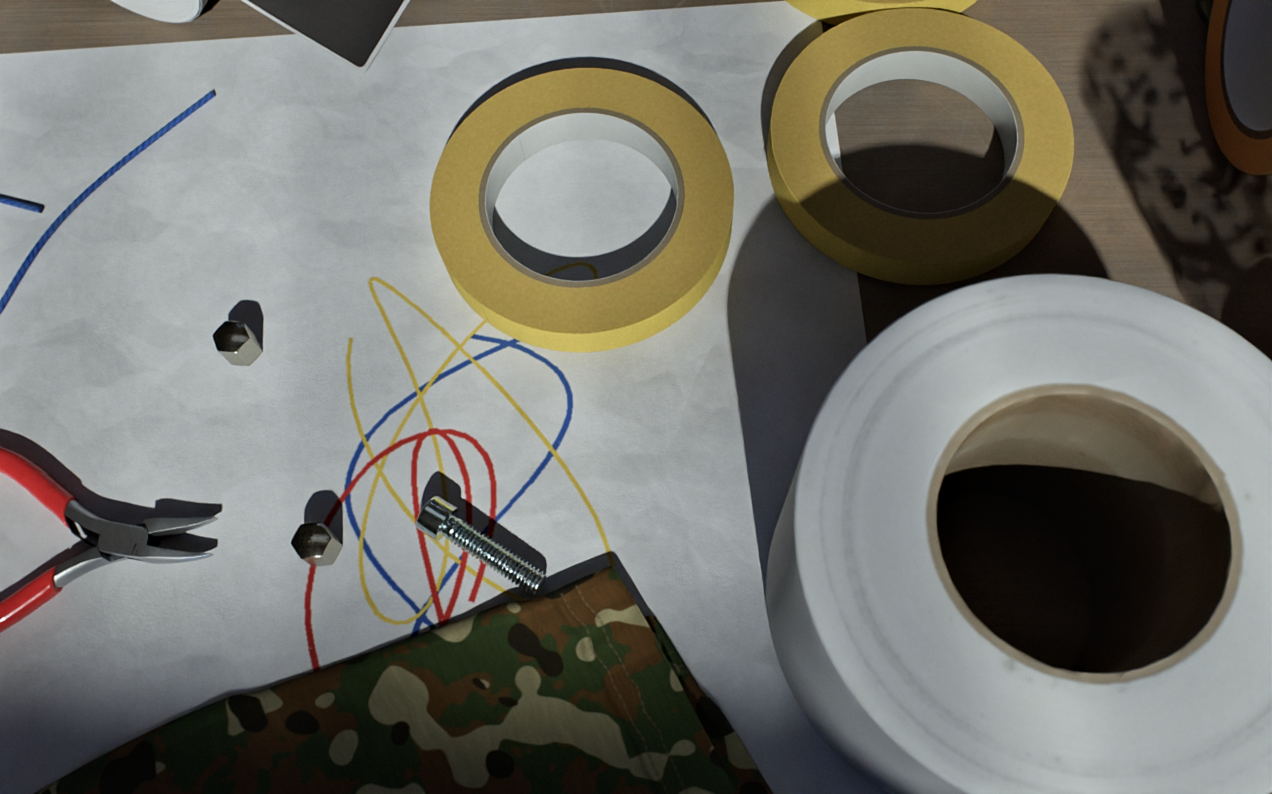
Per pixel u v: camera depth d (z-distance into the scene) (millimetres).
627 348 426
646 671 375
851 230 421
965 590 390
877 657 279
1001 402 302
